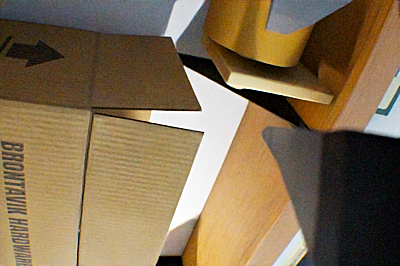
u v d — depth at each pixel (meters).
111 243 0.463
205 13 0.602
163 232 0.461
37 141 0.343
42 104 0.321
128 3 0.558
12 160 0.349
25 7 0.512
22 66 0.367
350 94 0.393
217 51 0.462
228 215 0.762
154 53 0.491
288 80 0.452
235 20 0.399
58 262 0.473
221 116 0.748
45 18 0.533
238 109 0.748
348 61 0.458
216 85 0.699
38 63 0.386
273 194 0.604
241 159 0.738
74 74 0.390
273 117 0.637
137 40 0.525
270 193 0.614
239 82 0.421
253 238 0.646
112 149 0.370
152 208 0.431
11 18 0.515
